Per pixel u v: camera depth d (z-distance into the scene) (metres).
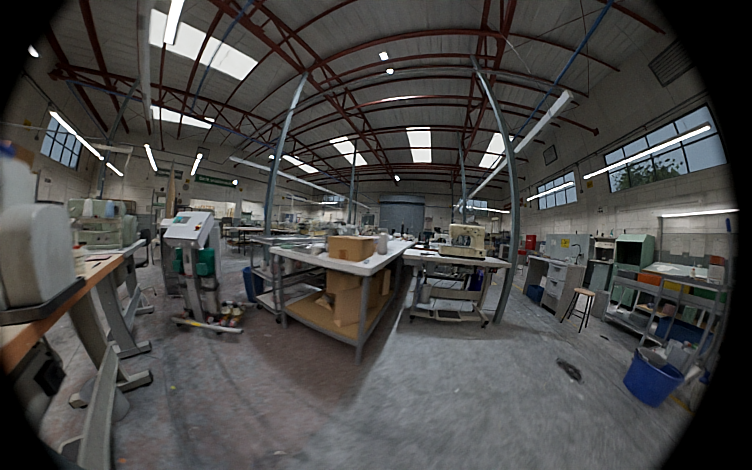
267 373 0.626
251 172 7.695
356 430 0.359
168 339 0.414
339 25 1.141
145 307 0.431
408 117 4.427
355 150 4.794
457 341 1.042
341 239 0.899
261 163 8.217
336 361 0.885
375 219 11.081
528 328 0.860
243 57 1.349
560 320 0.685
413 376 0.733
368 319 1.151
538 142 2.499
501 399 0.329
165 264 0.813
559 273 0.899
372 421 0.414
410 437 0.297
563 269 0.833
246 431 0.209
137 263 0.458
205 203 7.037
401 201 9.968
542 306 1.134
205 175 4.966
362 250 0.895
